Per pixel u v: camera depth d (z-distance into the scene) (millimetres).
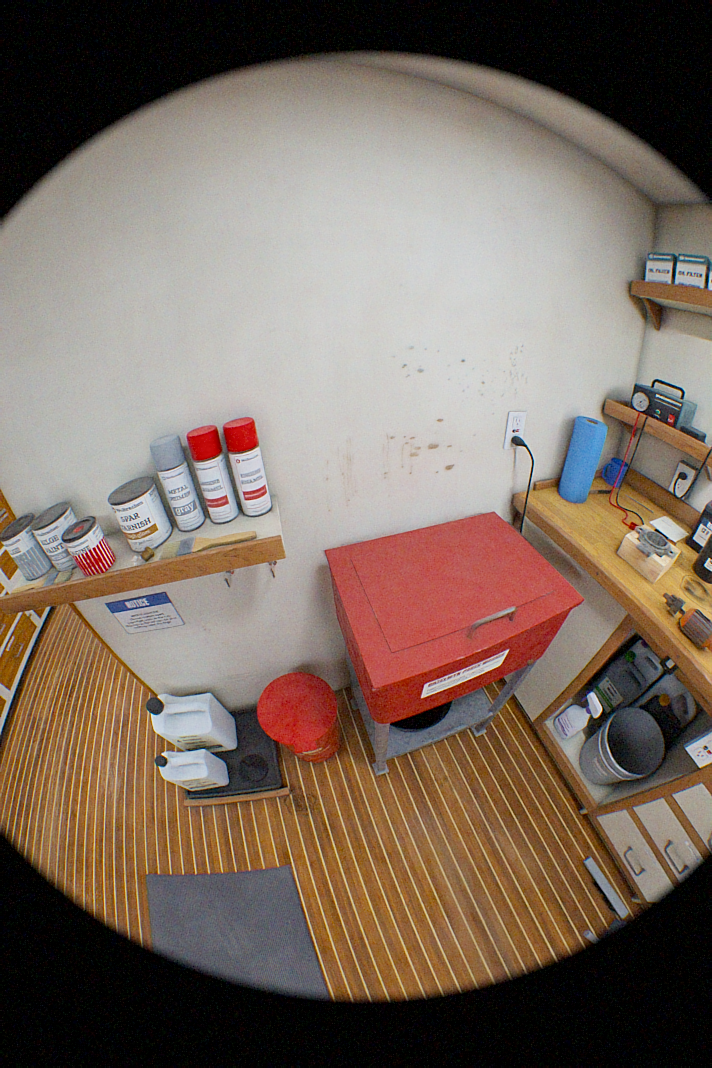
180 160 262
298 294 494
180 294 421
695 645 430
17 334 313
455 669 552
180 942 377
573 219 483
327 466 725
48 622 1529
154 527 555
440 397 708
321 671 1209
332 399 639
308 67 192
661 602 543
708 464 546
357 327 565
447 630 564
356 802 919
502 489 943
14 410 385
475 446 819
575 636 811
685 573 603
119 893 461
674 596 500
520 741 1059
